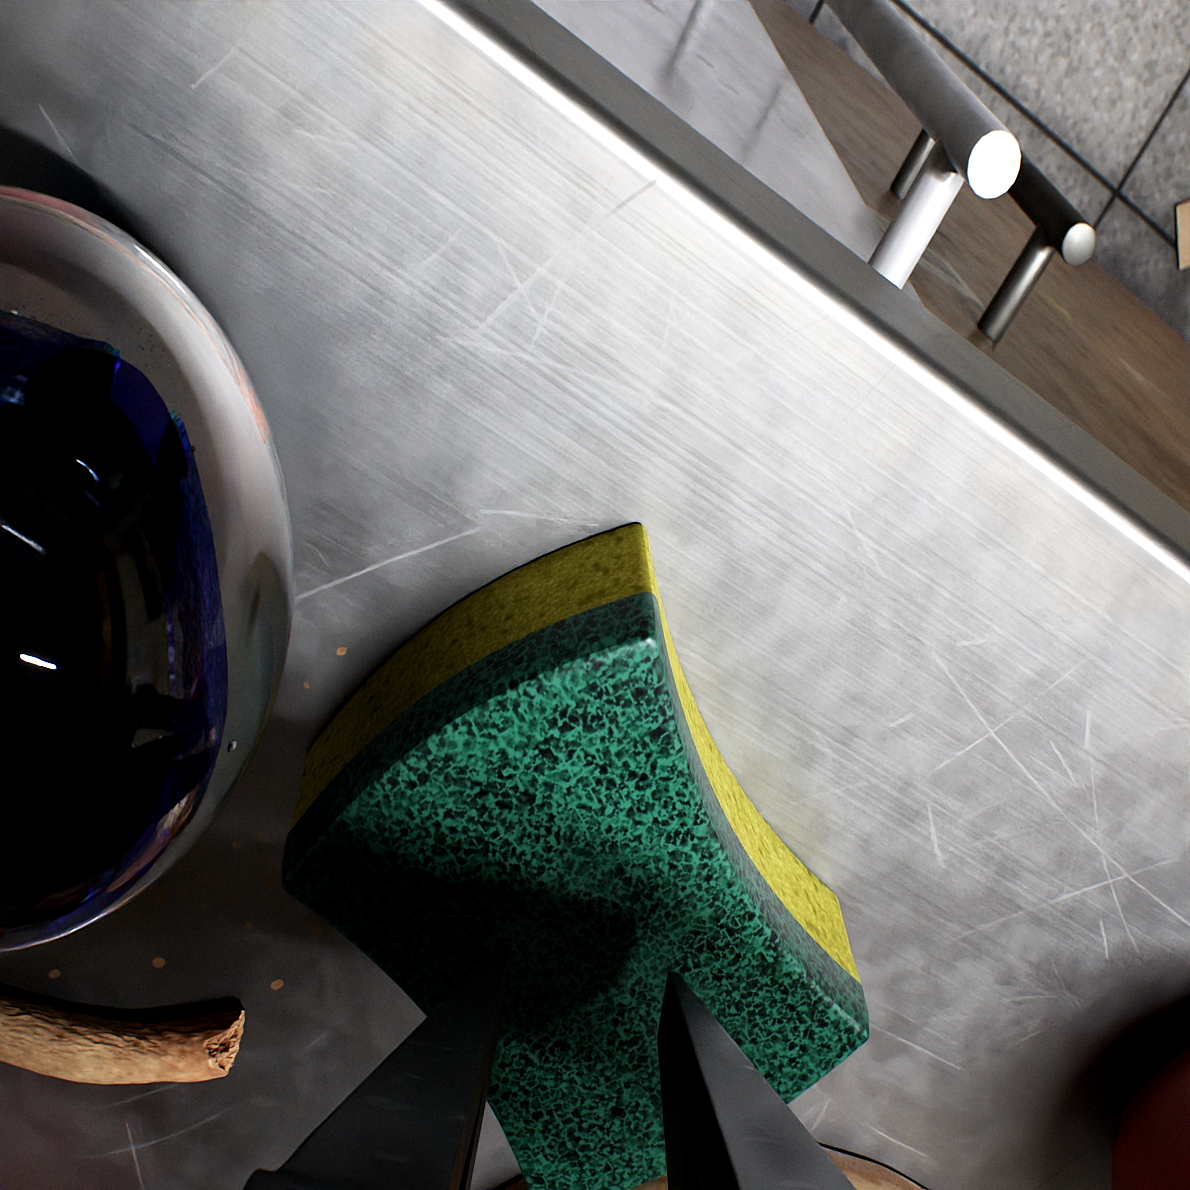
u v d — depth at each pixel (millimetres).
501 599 196
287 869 192
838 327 186
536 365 186
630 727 182
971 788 225
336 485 194
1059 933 241
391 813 187
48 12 162
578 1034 208
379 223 176
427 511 196
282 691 210
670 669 186
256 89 168
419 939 198
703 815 190
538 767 184
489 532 198
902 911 237
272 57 166
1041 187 434
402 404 188
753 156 343
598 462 194
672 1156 180
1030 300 578
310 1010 241
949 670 214
